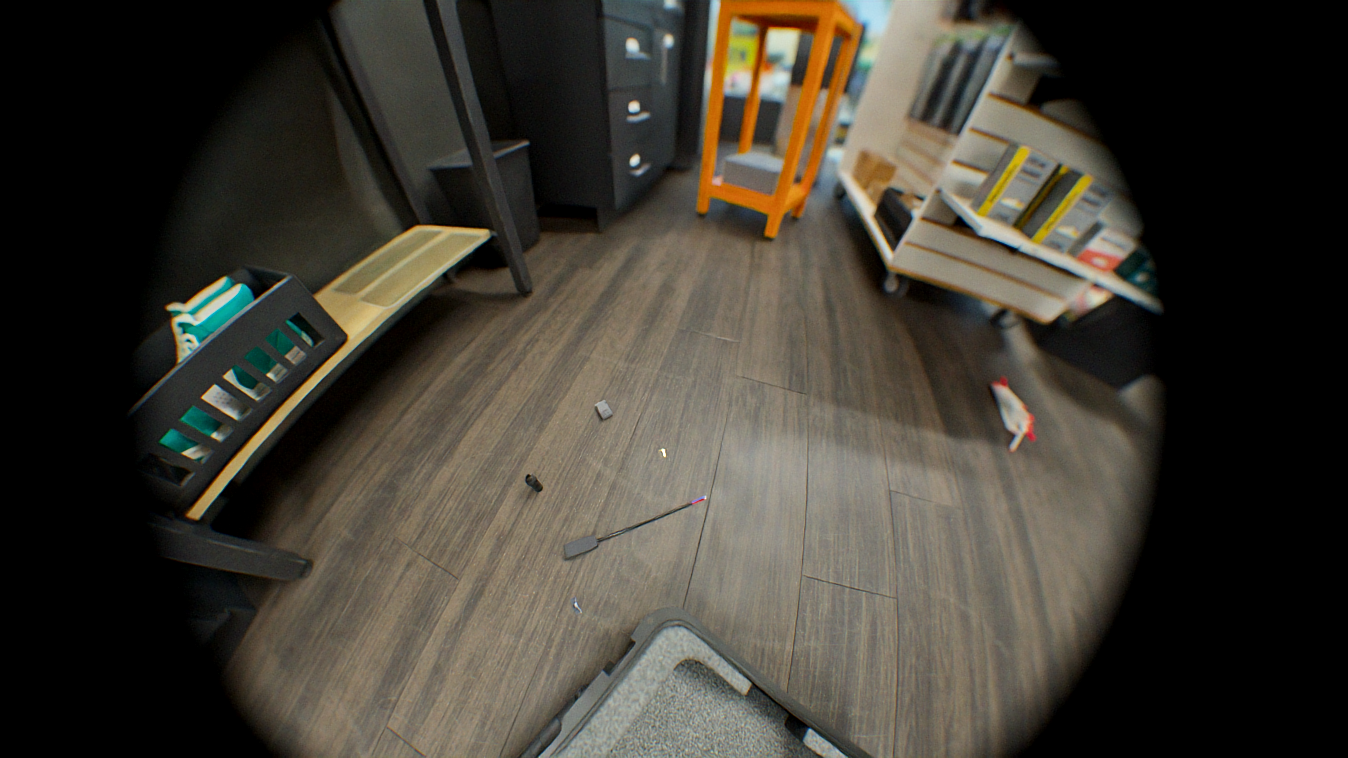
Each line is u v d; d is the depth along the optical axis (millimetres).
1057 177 354
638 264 990
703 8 1032
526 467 546
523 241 1018
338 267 629
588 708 271
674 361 711
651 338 761
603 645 375
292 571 366
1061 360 734
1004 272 629
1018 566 391
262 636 322
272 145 404
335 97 473
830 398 641
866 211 1039
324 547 429
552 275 955
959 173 529
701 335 768
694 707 309
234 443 301
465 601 402
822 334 775
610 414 607
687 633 321
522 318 818
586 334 772
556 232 1167
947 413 610
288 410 379
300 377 383
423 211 755
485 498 506
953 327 816
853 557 437
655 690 284
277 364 366
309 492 491
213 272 380
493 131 944
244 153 364
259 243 446
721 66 800
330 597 380
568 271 969
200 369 250
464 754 278
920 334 787
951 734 264
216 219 359
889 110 1145
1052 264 557
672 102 1268
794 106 1374
